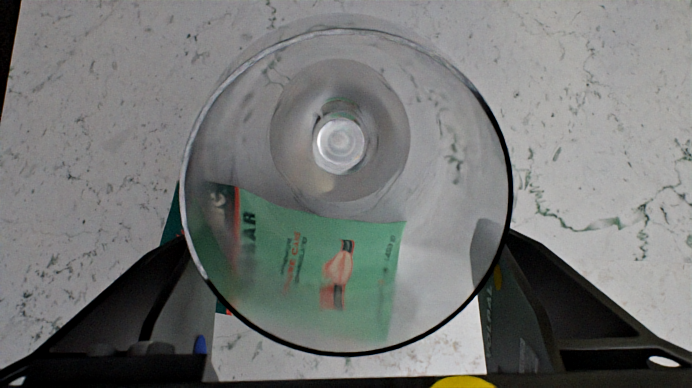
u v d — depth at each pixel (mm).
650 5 438
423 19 440
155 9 446
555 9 439
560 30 435
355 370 389
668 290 394
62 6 449
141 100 431
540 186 411
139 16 445
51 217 415
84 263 408
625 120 420
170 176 419
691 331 388
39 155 425
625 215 406
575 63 429
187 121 427
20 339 398
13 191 419
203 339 120
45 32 445
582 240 403
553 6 439
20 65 439
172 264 122
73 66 438
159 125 427
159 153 423
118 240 410
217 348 394
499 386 61
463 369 386
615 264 398
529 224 406
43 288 405
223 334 395
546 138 418
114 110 430
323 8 443
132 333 119
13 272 407
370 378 61
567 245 402
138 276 113
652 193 408
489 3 441
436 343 390
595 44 432
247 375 390
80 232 412
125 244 410
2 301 403
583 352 99
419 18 440
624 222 405
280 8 444
